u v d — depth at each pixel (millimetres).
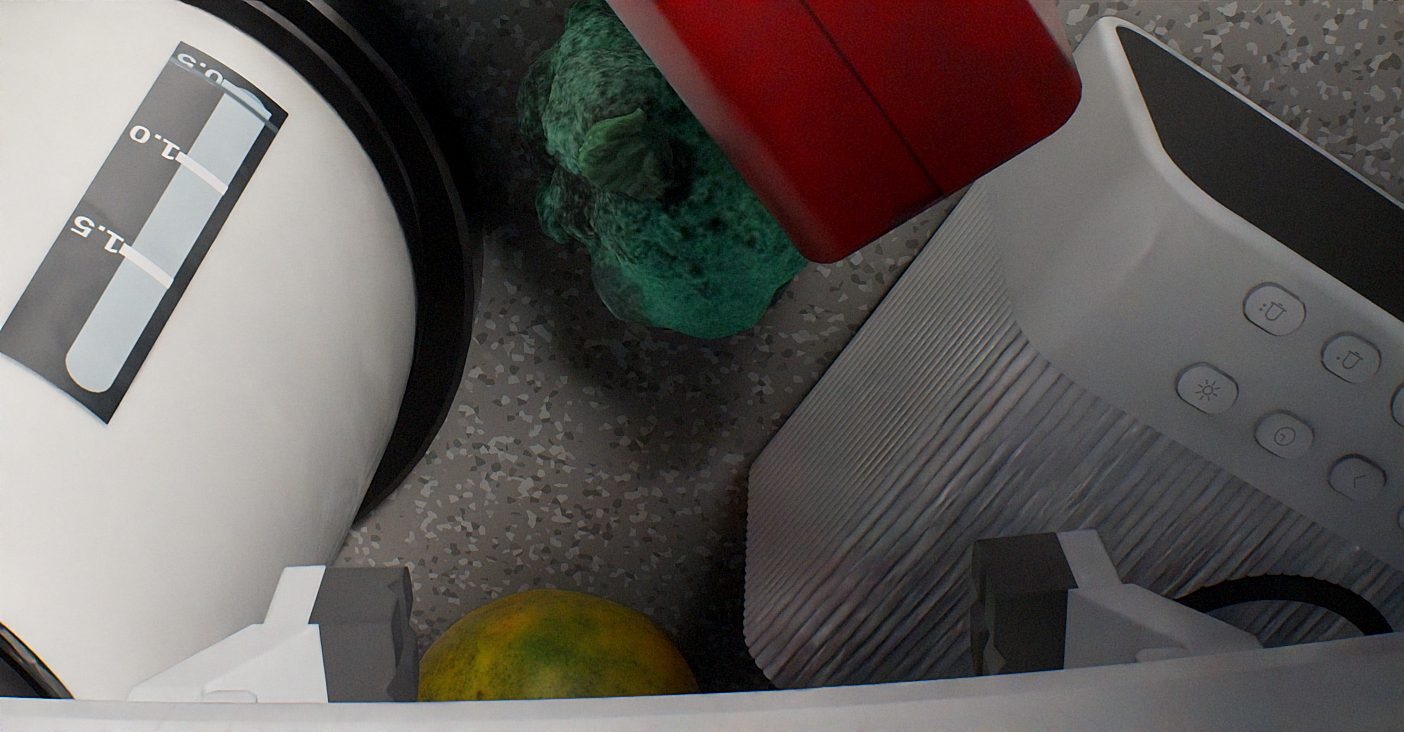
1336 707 162
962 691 174
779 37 273
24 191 351
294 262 387
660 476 500
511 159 469
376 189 433
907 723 169
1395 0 429
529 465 503
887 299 454
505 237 478
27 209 346
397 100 442
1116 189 369
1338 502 376
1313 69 438
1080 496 382
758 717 172
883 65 273
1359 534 379
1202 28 437
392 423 437
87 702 182
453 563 519
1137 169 365
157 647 301
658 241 388
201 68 405
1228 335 364
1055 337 372
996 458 381
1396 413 366
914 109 275
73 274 337
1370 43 434
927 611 397
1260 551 383
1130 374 369
